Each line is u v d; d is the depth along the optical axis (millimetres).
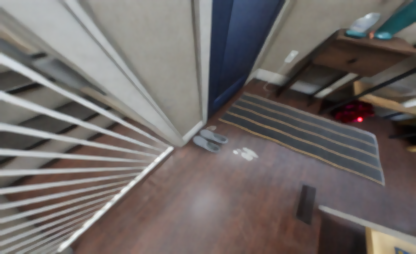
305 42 913
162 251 494
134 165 695
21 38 134
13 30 120
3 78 557
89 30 129
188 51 287
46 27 110
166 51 238
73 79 160
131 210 568
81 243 491
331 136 933
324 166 778
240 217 582
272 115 1028
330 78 1052
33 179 616
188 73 343
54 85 159
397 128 1049
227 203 614
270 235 550
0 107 537
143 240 510
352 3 671
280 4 587
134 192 614
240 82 1016
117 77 186
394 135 945
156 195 613
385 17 662
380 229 410
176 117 461
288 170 744
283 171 738
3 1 89
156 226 540
